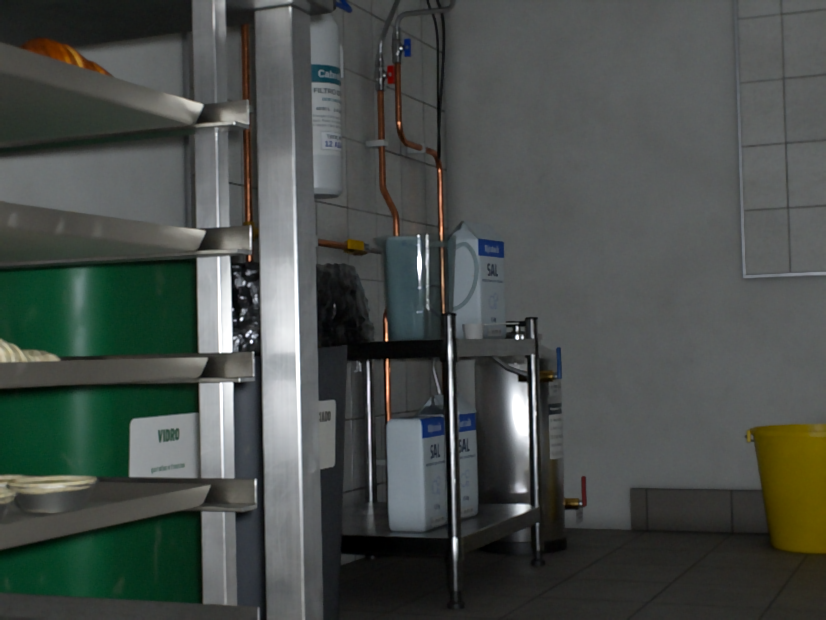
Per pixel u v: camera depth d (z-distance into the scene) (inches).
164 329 62.62
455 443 90.47
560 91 130.63
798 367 121.57
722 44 124.80
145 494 46.75
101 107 42.39
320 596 49.01
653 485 126.32
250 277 70.94
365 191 116.38
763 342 122.79
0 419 59.12
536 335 108.08
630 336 127.47
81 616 48.26
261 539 72.03
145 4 48.12
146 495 46.72
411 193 126.07
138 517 41.99
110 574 58.85
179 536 63.89
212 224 46.66
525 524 103.76
